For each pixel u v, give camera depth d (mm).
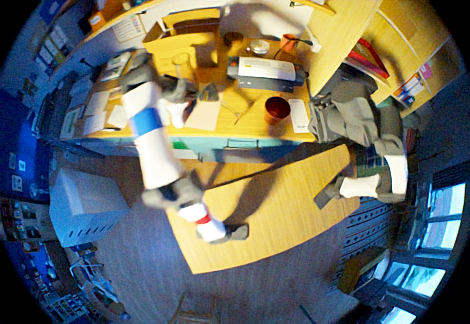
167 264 1269
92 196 845
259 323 1069
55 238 799
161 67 669
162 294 1155
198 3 494
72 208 529
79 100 655
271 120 600
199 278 1253
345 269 1156
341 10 249
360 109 184
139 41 694
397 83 372
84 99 655
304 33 647
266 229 630
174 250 1311
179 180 256
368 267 862
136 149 1275
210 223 412
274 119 577
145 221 1354
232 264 594
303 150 1538
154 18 534
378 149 191
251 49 671
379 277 1085
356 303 964
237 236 613
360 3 116
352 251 1307
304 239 621
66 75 562
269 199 656
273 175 675
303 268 1292
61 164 1386
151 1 245
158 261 1269
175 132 643
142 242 1303
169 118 652
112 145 1087
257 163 1500
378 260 863
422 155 985
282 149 914
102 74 717
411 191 1050
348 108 192
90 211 718
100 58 685
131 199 1390
